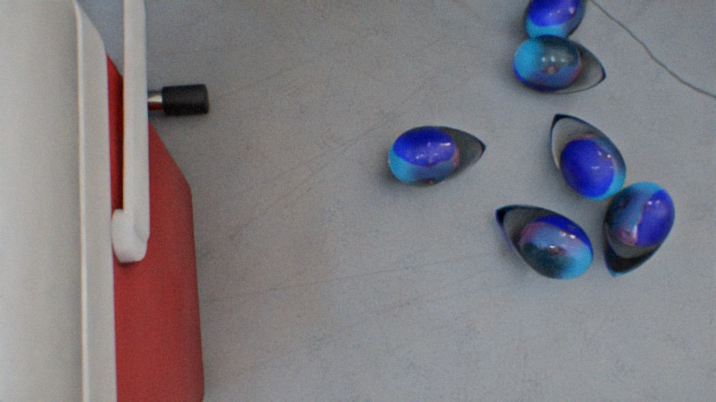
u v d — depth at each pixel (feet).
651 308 1.800
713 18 2.103
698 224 1.886
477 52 1.993
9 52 0.689
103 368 0.812
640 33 2.063
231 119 1.861
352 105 1.905
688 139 1.966
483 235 1.822
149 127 1.292
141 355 1.023
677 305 1.809
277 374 1.666
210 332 1.683
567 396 1.711
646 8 2.093
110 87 1.010
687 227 1.881
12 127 0.668
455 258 1.795
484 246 1.813
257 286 1.727
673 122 1.978
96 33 0.962
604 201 1.883
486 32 2.016
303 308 1.721
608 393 1.722
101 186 0.890
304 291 1.734
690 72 2.036
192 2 1.961
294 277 1.743
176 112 1.795
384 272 1.767
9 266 0.626
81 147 0.832
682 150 1.953
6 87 0.677
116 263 0.935
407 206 1.828
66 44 0.821
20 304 0.629
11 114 0.671
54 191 0.728
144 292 1.090
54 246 0.710
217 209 1.780
